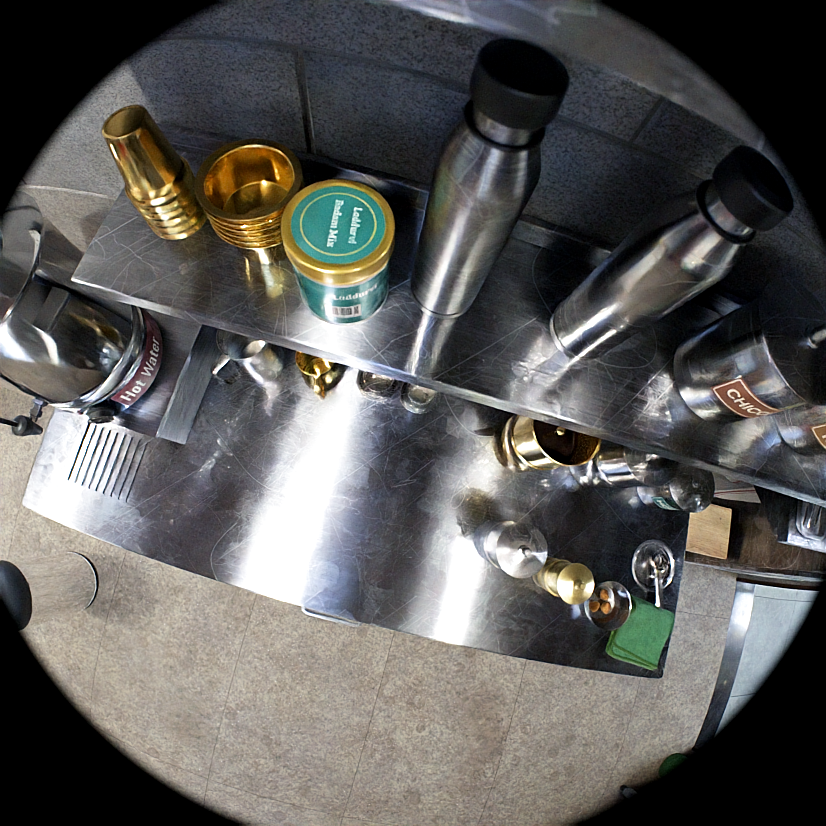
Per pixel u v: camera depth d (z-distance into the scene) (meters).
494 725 1.538
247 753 1.410
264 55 0.310
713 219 0.221
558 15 0.084
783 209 0.186
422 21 0.258
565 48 0.093
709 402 0.391
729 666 1.683
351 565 0.833
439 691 1.551
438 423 0.923
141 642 1.465
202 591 1.543
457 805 1.439
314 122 0.376
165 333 0.771
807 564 0.991
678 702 1.623
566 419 0.404
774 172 0.190
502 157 0.221
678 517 0.934
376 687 1.531
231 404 0.882
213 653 1.492
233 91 0.355
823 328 0.286
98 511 0.797
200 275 0.396
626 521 0.918
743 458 0.417
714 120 0.096
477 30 0.256
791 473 0.421
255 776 1.389
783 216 0.190
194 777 1.351
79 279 0.381
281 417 0.888
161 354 0.743
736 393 0.356
